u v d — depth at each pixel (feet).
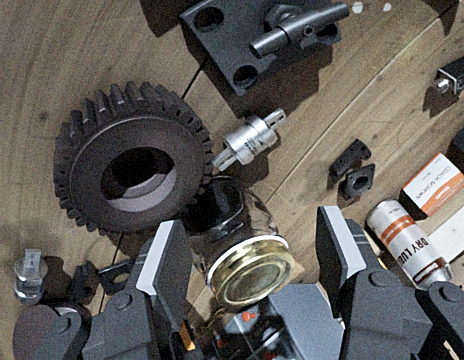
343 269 0.240
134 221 0.560
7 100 0.263
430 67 0.584
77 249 0.688
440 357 0.243
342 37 0.448
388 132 0.839
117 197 0.527
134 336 0.202
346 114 0.701
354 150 0.825
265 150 0.723
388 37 0.462
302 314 1.574
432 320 0.210
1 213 0.448
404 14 0.387
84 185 0.416
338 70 0.544
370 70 0.565
